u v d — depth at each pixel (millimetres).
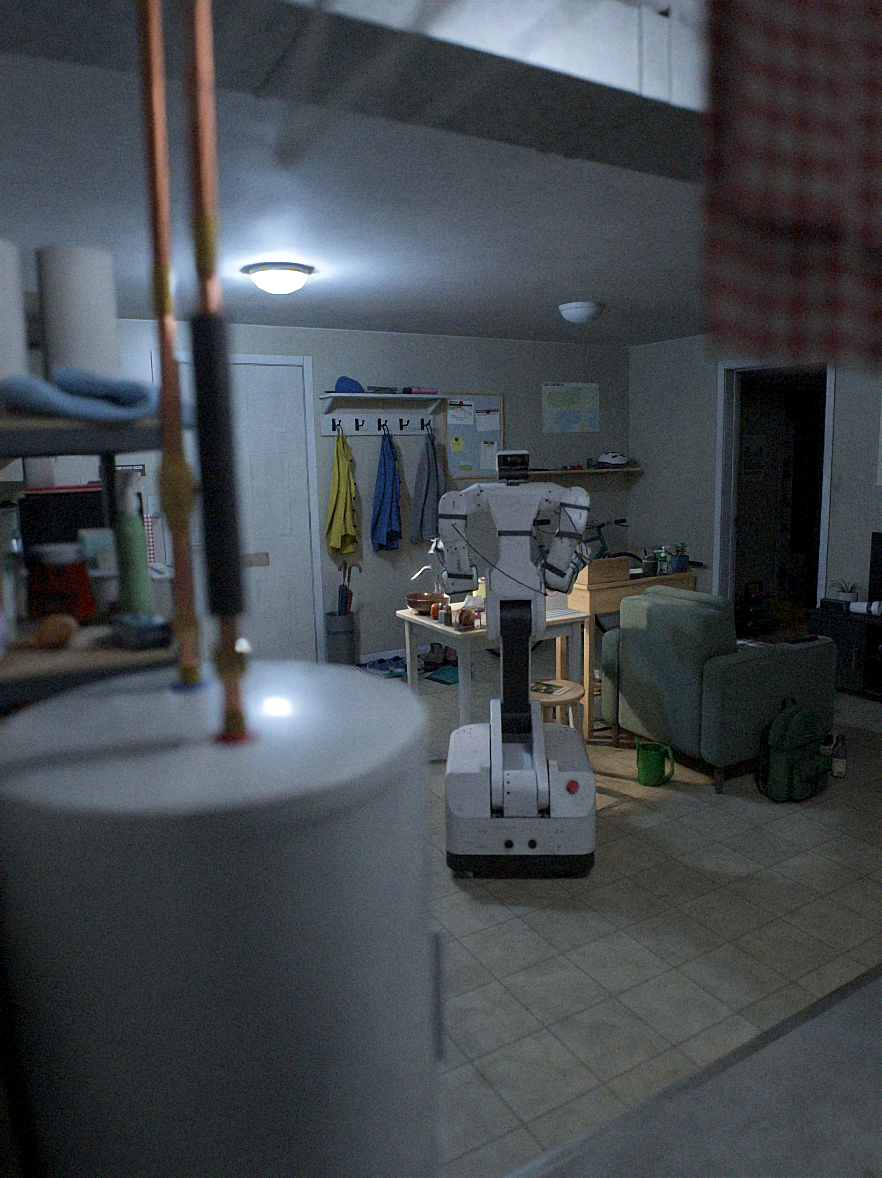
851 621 4506
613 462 6220
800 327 528
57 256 1189
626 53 1395
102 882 633
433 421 5617
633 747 3953
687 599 3539
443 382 5615
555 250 3259
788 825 3076
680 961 2267
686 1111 1729
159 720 805
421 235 2992
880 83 503
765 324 523
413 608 3617
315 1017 696
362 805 708
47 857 644
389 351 5382
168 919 638
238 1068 670
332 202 2565
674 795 3386
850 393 4783
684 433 5994
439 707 4659
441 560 3247
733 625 3427
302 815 662
